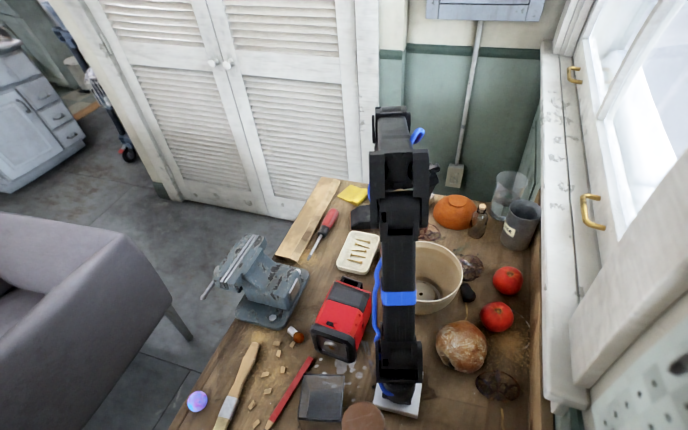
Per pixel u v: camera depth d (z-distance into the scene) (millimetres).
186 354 1829
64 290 1220
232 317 1954
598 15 1123
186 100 2024
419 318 864
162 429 1601
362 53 1512
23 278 1455
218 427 719
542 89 1114
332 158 1953
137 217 2551
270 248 2270
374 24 1424
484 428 700
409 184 579
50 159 2929
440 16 1333
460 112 1639
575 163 865
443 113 1667
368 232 1064
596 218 730
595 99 922
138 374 1777
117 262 1364
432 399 741
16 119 2692
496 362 783
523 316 851
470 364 746
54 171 2996
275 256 1013
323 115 1811
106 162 3040
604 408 427
